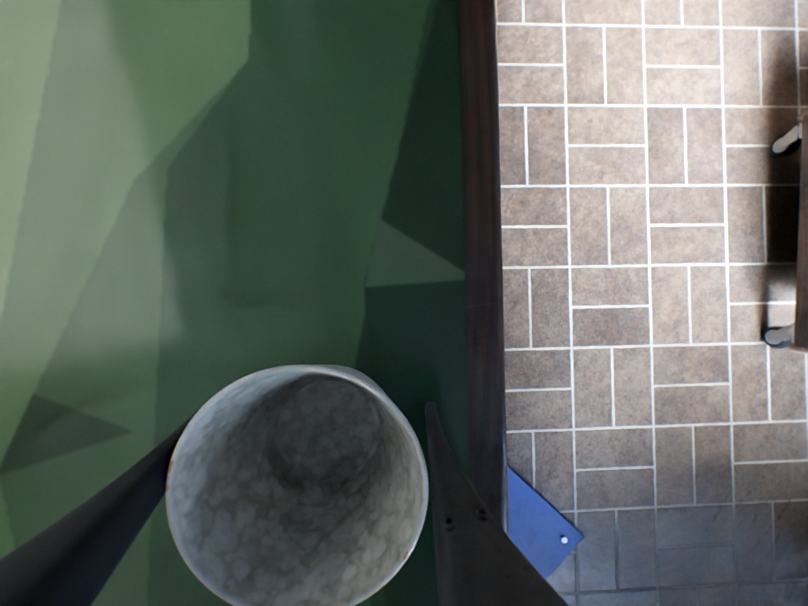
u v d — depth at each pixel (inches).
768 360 43.42
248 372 6.48
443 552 2.91
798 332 38.65
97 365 6.36
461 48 6.77
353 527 5.12
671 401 42.79
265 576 4.44
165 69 6.46
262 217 6.52
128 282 6.39
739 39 43.59
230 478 4.96
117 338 6.38
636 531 42.45
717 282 43.19
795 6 43.97
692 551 42.76
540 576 2.70
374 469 5.91
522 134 42.19
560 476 42.06
